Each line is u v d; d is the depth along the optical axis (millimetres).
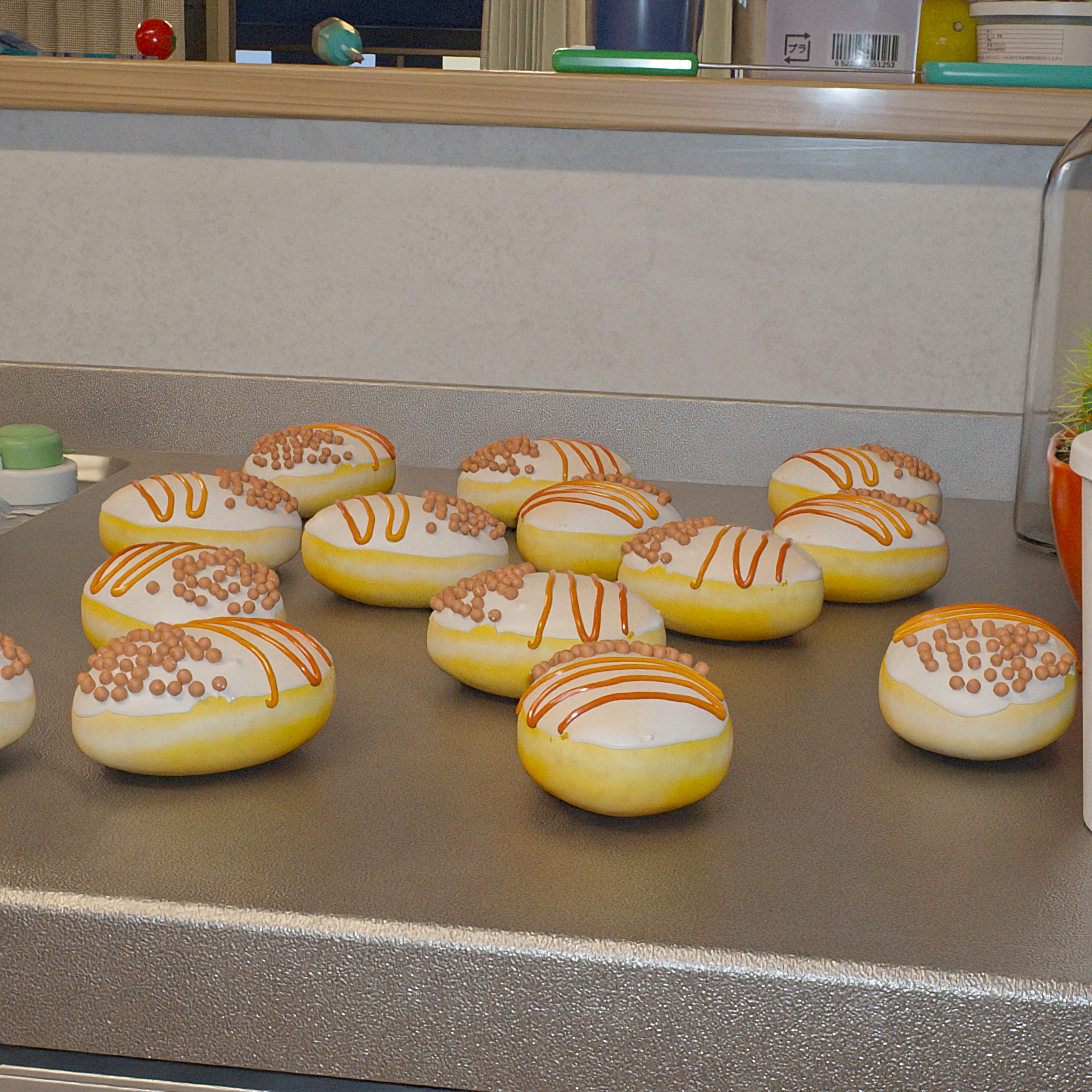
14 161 1139
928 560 857
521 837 579
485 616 697
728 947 497
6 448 1070
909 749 669
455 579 816
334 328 1135
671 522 819
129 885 523
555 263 1109
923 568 856
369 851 565
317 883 541
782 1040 495
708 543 788
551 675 608
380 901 518
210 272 1138
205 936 511
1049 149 1058
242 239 1131
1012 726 639
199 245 1135
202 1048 519
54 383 1156
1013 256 1073
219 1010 516
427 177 1108
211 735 603
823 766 649
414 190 1110
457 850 568
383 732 669
